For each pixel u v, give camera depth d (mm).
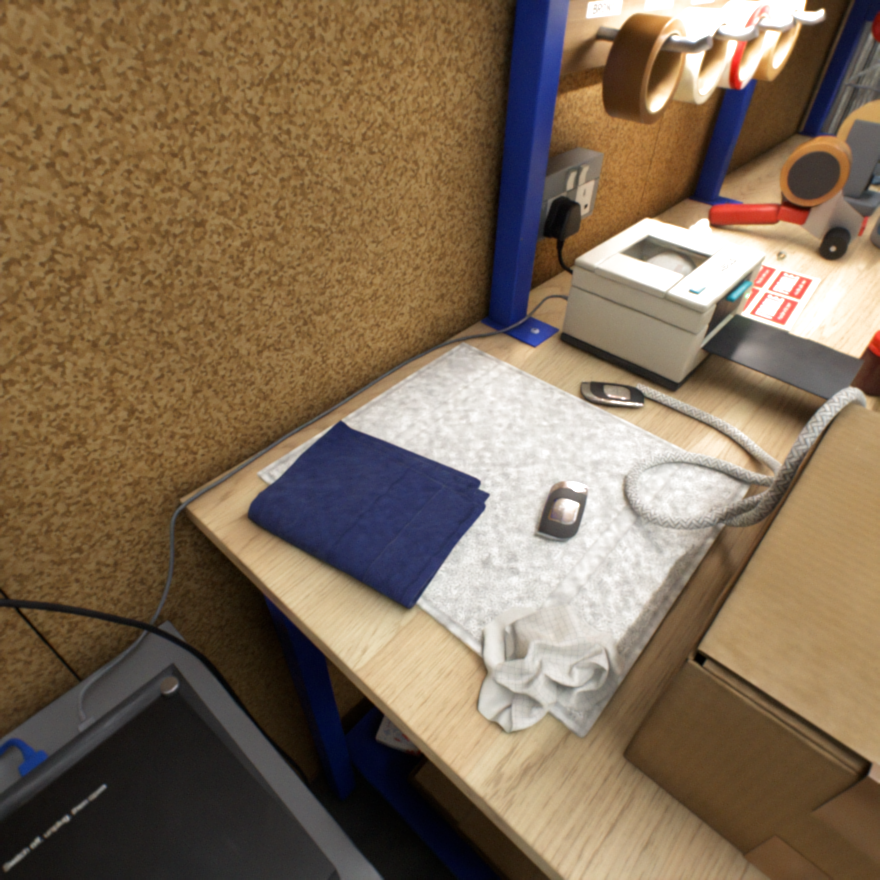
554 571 504
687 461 604
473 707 420
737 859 354
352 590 490
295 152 486
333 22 457
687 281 665
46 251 382
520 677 418
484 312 831
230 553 524
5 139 338
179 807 438
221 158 441
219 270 484
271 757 528
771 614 313
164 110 395
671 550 524
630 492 561
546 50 583
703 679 298
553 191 740
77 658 564
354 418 651
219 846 420
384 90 523
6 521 447
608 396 682
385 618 471
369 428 639
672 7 755
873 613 315
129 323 447
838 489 385
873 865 280
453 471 575
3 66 323
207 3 384
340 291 600
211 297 490
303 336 590
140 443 505
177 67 389
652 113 662
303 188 508
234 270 495
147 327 460
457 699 424
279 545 523
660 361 694
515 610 467
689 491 579
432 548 500
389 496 543
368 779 1037
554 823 366
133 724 482
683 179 1164
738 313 766
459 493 548
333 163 519
